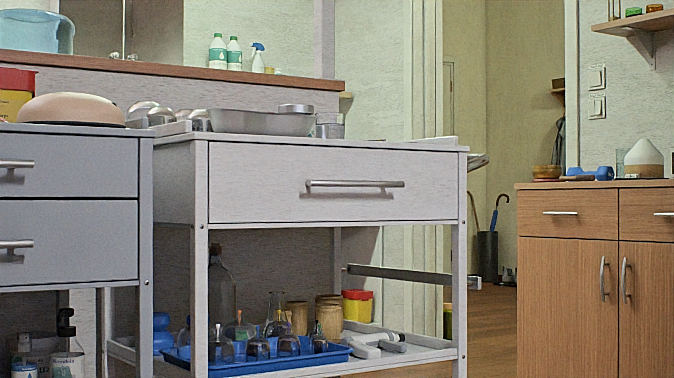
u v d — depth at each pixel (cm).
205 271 132.8
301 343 167.7
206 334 132.8
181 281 183.8
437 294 428.8
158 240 180.9
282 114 144.6
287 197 141.6
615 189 270.0
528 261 301.2
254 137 137.5
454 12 799.9
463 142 804.9
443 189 161.3
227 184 135.3
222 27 440.1
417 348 170.9
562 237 288.3
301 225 143.4
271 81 195.6
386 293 439.1
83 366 145.7
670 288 252.9
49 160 119.4
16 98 150.3
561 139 724.7
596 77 325.7
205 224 132.9
